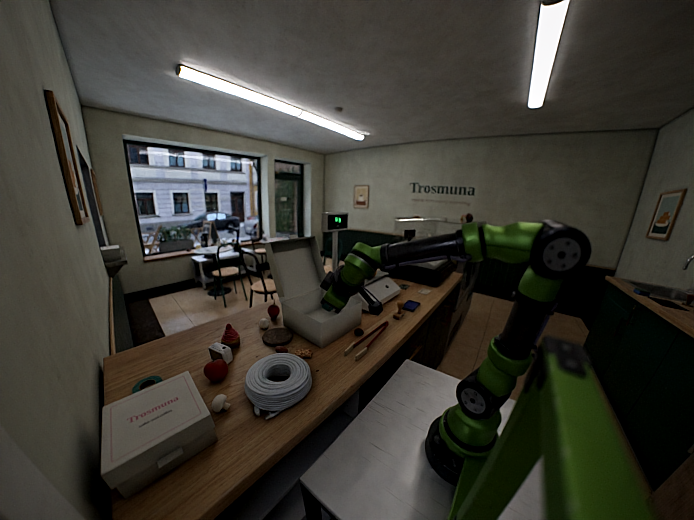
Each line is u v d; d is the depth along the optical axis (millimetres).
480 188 3600
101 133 2297
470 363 1958
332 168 5536
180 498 282
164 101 2245
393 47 1515
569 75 1536
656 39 1045
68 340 381
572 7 974
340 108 2716
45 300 329
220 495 295
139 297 2980
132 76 1705
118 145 2466
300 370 541
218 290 3347
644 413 987
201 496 290
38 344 264
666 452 793
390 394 658
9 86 340
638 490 60
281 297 827
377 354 704
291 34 1390
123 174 2589
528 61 1469
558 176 2847
